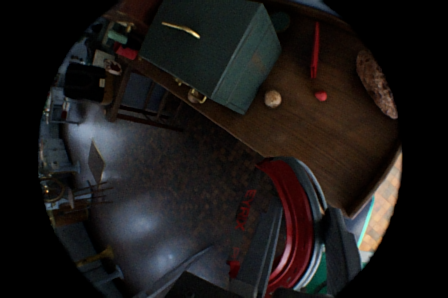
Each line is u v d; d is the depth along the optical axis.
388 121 0.283
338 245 0.089
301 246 0.123
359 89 0.313
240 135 0.470
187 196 1.870
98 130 3.221
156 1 0.417
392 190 0.890
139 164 2.375
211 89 0.311
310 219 0.123
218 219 1.650
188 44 0.340
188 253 1.896
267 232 0.104
